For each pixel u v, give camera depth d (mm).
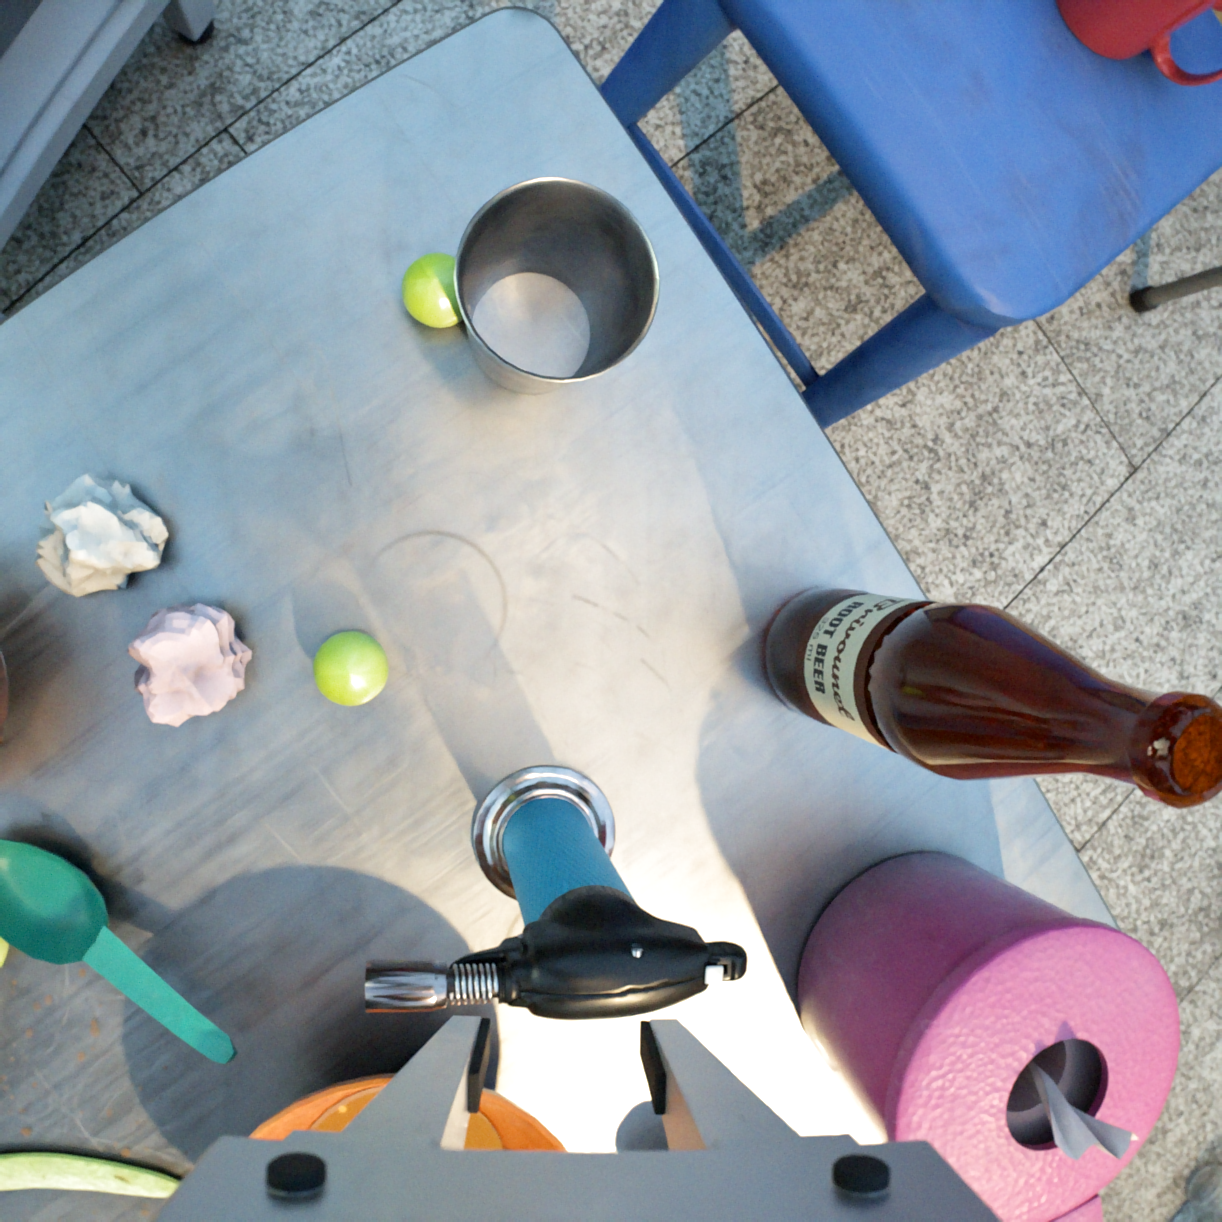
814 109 525
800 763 429
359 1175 88
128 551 344
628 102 684
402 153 379
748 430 416
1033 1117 352
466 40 382
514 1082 408
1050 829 461
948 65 516
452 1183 88
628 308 345
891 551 434
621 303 353
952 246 521
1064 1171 334
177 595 369
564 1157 95
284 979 384
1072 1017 329
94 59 687
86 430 358
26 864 358
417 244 383
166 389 364
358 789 388
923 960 354
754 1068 432
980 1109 323
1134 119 546
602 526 405
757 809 426
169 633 339
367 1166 90
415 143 380
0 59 659
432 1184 87
